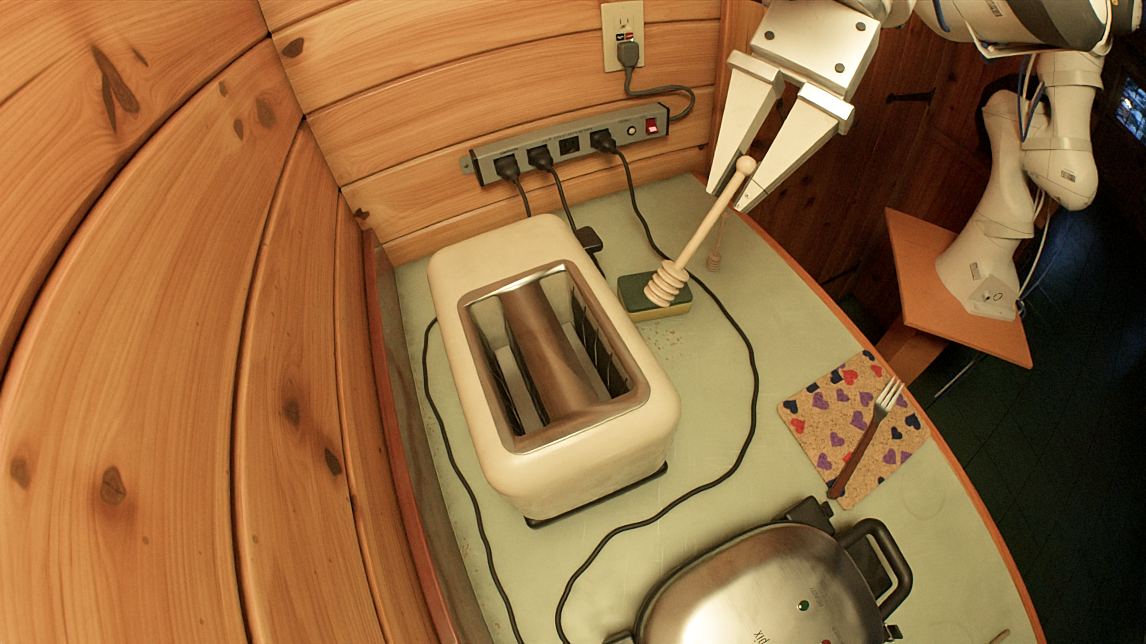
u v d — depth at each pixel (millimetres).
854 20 157
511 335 431
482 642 315
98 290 94
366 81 450
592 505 410
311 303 336
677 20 539
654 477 423
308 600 160
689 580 296
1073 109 224
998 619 235
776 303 577
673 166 774
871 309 1586
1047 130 290
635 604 361
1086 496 783
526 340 344
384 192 585
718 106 675
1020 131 332
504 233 432
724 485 429
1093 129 1055
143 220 129
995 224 451
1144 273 1421
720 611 268
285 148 356
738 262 633
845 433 441
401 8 396
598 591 373
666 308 561
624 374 332
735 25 551
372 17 389
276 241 294
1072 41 69
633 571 383
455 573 355
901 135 944
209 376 162
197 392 148
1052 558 716
